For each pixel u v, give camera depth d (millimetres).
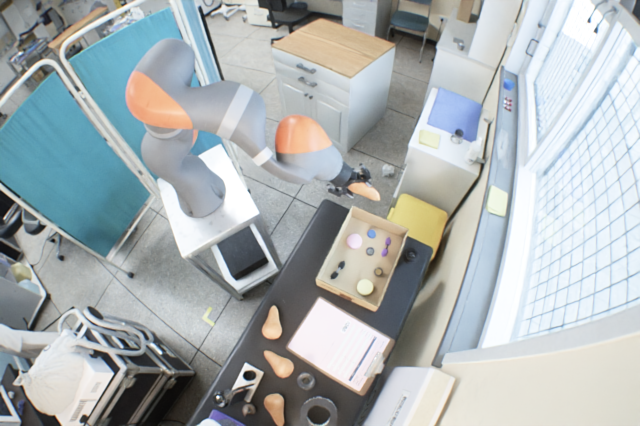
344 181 830
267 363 944
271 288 1078
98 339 1060
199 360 1736
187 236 1188
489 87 1831
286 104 2539
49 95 986
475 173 1266
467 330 774
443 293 1138
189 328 1844
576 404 201
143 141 898
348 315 1005
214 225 1204
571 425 188
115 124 1417
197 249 1169
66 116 1127
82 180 1384
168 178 994
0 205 2247
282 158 696
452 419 493
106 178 1548
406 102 2731
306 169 694
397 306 1007
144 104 526
